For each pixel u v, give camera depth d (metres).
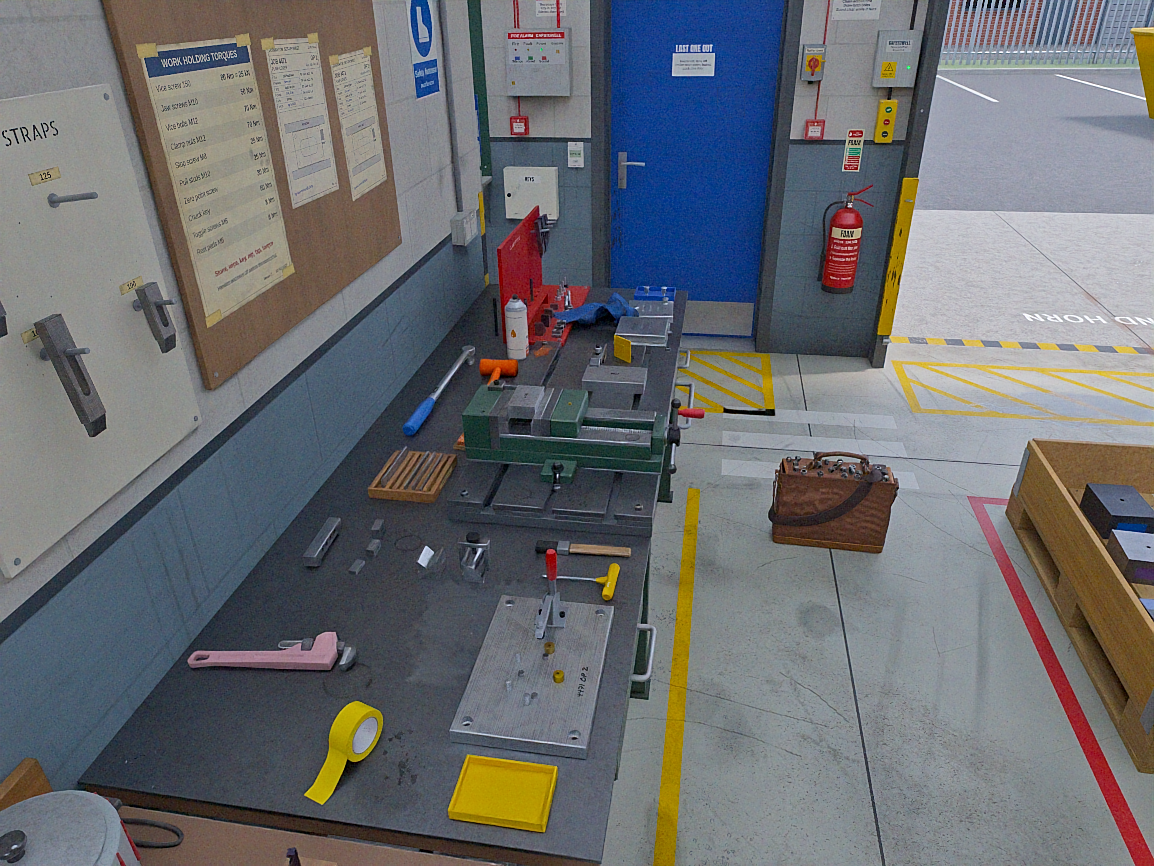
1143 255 6.005
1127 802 2.022
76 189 1.042
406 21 2.101
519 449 1.738
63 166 1.019
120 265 1.128
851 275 4.093
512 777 1.113
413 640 1.358
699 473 3.430
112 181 1.103
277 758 1.153
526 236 2.658
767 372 4.312
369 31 1.852
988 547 2.943
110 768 1.144
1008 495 3.238
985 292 5.357
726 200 4.353
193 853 0.985
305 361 1.692
